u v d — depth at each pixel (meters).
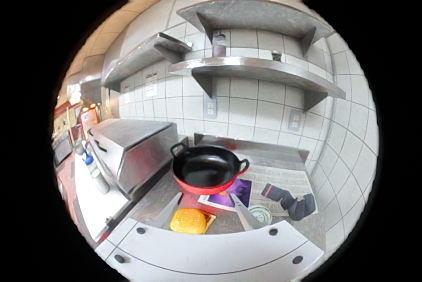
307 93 0.378
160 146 0.440
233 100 0.576
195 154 0.513
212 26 0.351
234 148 0.615
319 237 0.100
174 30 0.443
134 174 0.306
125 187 0.260
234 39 0.409
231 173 0.437
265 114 0.548
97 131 0.445
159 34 0.242
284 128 0.537
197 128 0.722
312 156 0.521
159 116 0.791
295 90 0.428
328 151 0.396
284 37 0.296
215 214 0.291
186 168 0.466
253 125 0.596
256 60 0.234
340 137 0.282
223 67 0.301
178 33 0.454
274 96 0.490
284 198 0.297
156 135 0.407
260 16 0.193
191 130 0.744
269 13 0.147
